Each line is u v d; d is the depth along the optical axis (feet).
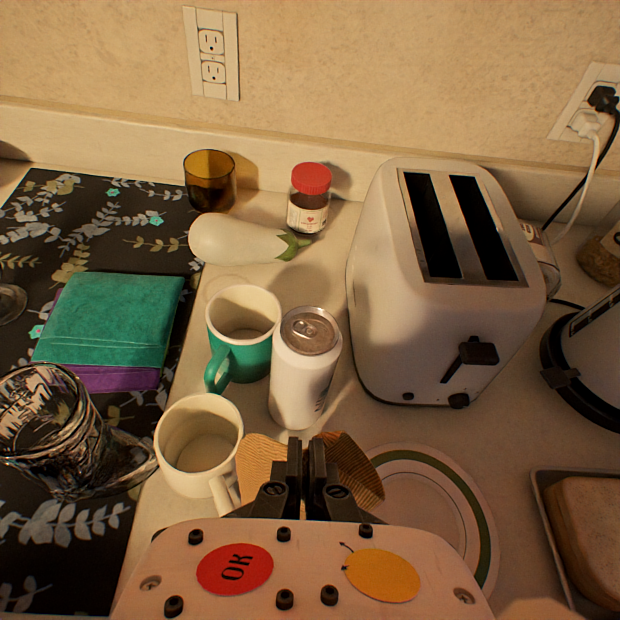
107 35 1.946
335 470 0.659
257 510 0.521
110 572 1.301
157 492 1.456
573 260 2.410
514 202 2.486
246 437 0.939
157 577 0.382
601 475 1.615
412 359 1.451
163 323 1.747
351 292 1.911
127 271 2.006
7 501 1.385
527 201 2.478
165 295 1.841
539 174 2.336
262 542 0.425
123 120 2.206
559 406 1.827
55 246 2.055
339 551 0.417
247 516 0.509
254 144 2.261
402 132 2.240
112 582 1.287
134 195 2.332
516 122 2.177
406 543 0.441
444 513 1.498
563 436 1.745
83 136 2.277
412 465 1.565
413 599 0.364
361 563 0.399
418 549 0.433
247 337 1.842
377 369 1.589
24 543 1.322
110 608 1.253
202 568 0.385
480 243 1.630
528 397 1.837
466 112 2.146
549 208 2.511
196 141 2.264
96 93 2.156
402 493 1.522
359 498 0.775
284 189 2.478
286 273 2.124
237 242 1.944
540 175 2.340
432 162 1.744
